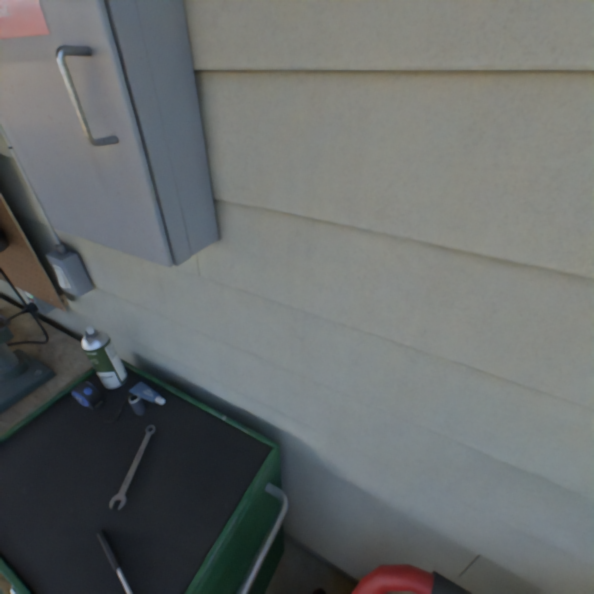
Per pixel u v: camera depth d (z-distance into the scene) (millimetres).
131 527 625
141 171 373
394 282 422
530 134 278
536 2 233
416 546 782
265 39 334
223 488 682
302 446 794
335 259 449
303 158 389
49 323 1316
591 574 542
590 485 438
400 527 777
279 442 840
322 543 1128
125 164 380
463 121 296
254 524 760
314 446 768
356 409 614
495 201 314
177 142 398
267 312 587
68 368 1018
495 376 417
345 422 649
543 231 307
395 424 582
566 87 255
